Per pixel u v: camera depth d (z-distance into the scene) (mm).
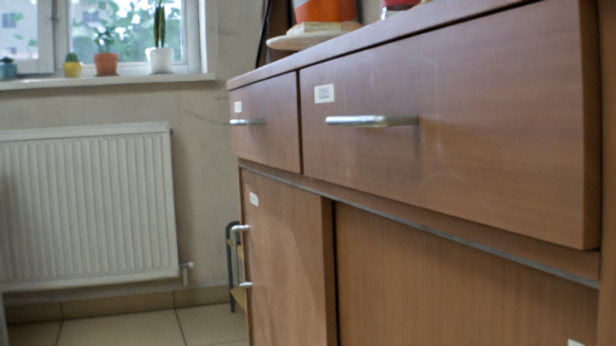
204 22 2370
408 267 669
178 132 2364
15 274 2068
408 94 547
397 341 707
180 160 2374
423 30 514
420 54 520
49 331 2108
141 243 2215
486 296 521
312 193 913
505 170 413
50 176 2093
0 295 1853
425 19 502
